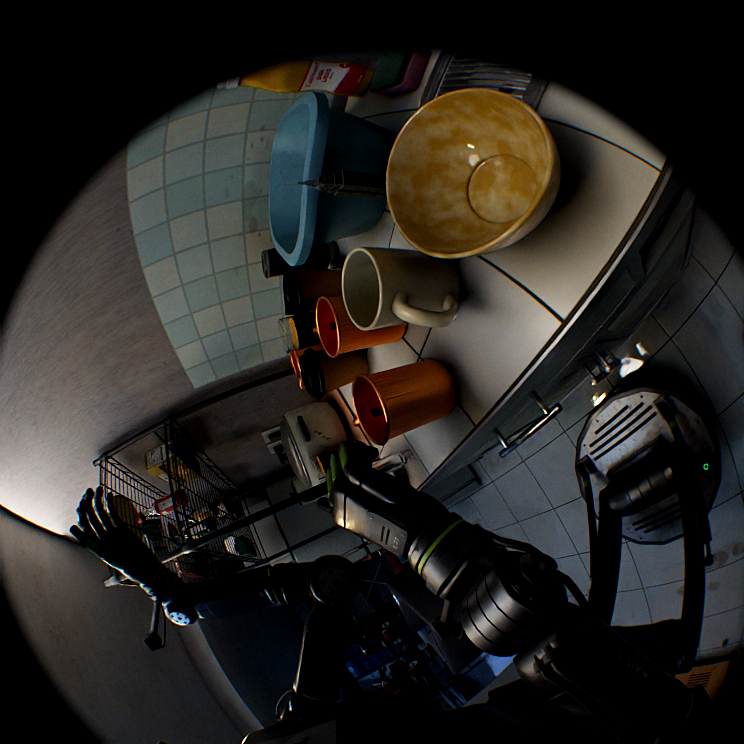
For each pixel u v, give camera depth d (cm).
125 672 35.0
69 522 39.1
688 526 20.3
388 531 19.1
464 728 15.3
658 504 40.6
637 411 41.8
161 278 24.9
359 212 20.0
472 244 13.4
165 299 29.0
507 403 22.5
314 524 114.6
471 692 299.7
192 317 36.8
